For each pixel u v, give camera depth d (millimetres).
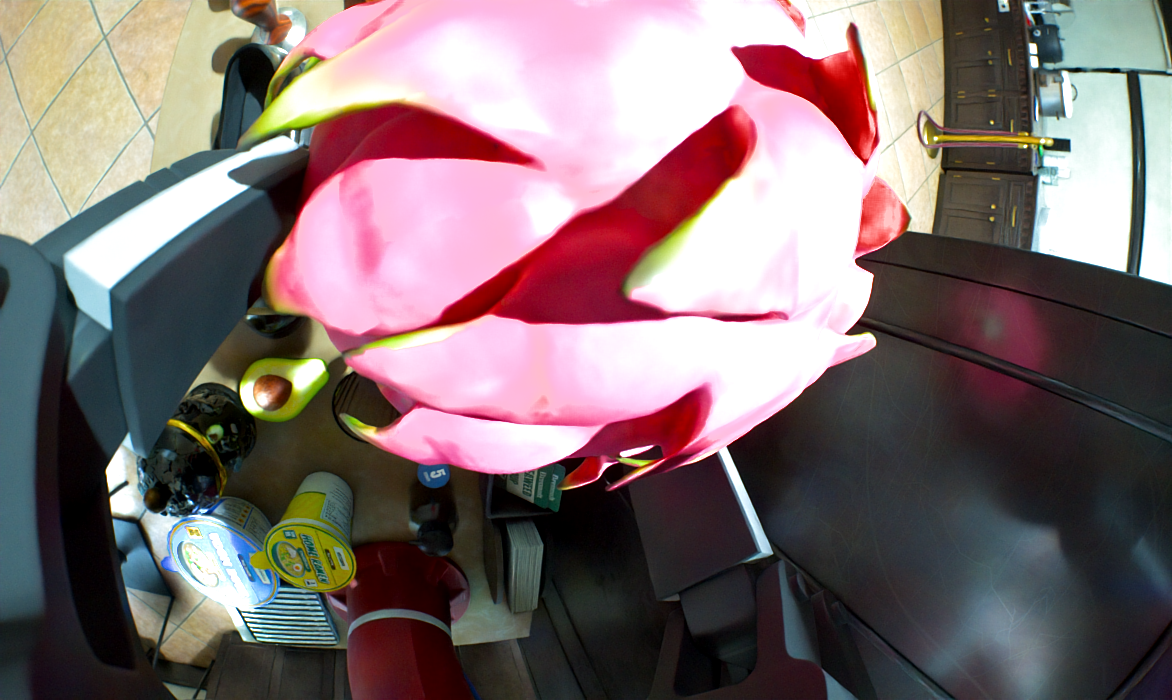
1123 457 55
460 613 480
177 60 172
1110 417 62
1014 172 1656
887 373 155
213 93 207
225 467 246
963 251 121
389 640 313
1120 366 60
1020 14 1215
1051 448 82
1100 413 66
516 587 396
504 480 424
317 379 309
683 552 65
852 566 155
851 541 159
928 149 2059
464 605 478
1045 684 54
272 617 353
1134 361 55
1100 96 1080
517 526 415
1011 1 1238
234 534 263
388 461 391
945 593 109
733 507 62
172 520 873
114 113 475
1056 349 84
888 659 122
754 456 228
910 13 1683
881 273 159
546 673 550
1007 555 89
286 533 260
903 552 132
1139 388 53
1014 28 1310
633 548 343
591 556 423
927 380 136
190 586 937
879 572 141
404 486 406
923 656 107
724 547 60
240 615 329
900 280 150
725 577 58
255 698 802
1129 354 57
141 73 484
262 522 318
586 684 407
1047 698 51
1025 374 94
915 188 2100
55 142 358
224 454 247
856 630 142
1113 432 60
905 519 135
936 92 2005
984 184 1863
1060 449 79
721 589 57
